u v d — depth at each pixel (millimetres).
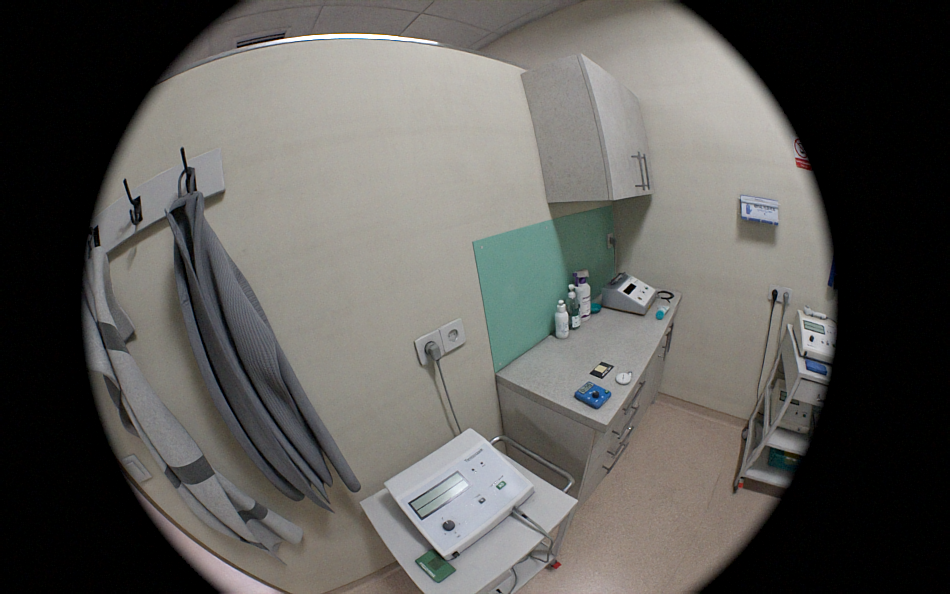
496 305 919
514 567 741
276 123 419
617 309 1226
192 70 216
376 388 702
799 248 533
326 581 645
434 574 416
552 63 685
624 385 754
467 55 655
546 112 818
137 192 231
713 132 736
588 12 807
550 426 833
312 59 407
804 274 534
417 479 602
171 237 329
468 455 662
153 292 316
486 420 1011
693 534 606
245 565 423
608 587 575
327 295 585
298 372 565
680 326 1299
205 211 373
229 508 339
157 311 327
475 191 785
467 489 585
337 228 570
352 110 516
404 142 619
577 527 949
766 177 588
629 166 866
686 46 549
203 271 331
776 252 673
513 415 987
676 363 1375
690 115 791
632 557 673
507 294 942
